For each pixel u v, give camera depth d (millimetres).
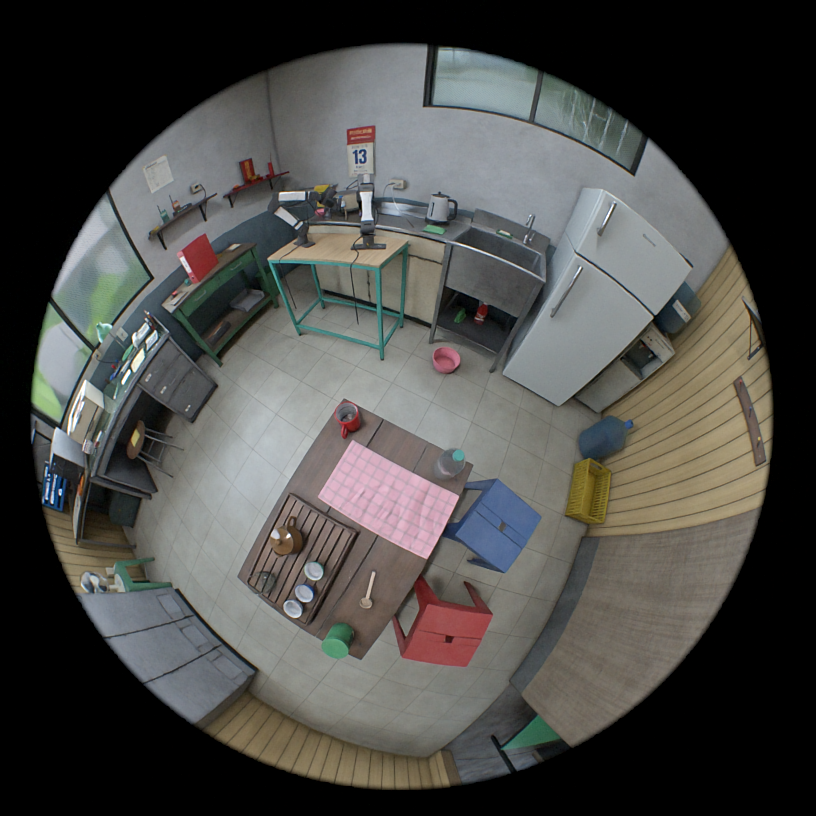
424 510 688
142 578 612
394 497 703
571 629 615
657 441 755
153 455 1164
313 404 1439
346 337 1523
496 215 996
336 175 1095
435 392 1509
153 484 1034
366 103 414
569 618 695
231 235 1205
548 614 864
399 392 1498
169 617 430
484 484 921
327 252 980
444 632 569
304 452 1302
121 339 683
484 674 691
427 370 1582
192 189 516
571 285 711
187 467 1175
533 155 504
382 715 513
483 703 543
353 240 1051
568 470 1299
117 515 650
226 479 1181
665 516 498
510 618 886
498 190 853
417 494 709
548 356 1183
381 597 559
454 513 1189
